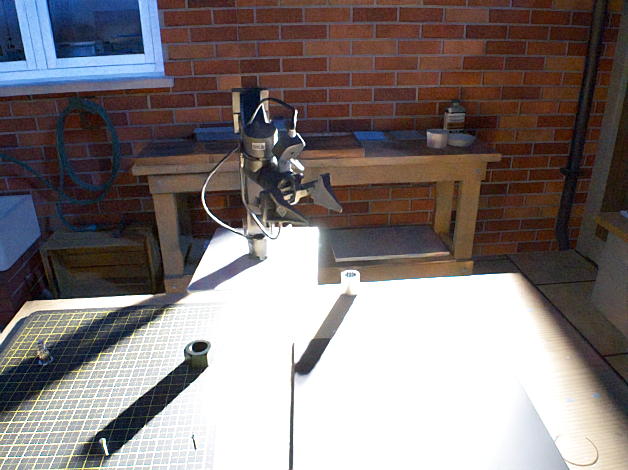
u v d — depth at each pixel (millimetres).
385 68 2395
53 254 2431
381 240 2528
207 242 2557
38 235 2502
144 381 875
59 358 933
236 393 851
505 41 2387
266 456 726
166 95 2352
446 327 1019
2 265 2166
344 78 2397
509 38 2383
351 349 955
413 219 2748
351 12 2276
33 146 2392
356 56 2362
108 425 778
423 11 2297
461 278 1204
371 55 2366
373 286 1177
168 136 2434
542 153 2655
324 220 2702
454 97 2484
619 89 2446
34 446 734
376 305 1101
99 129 2387
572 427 758
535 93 2511
